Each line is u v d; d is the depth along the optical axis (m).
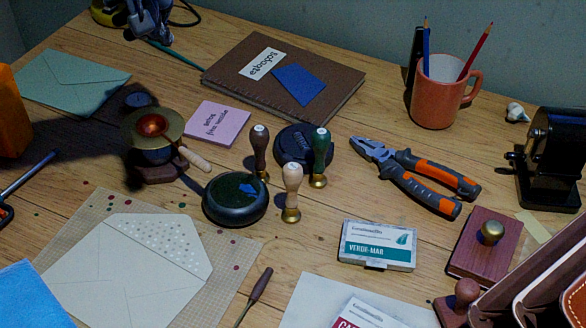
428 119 0.899
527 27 0.903
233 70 0.973
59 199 0.804
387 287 0.726
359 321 0.677
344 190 0.828
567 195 0.808
